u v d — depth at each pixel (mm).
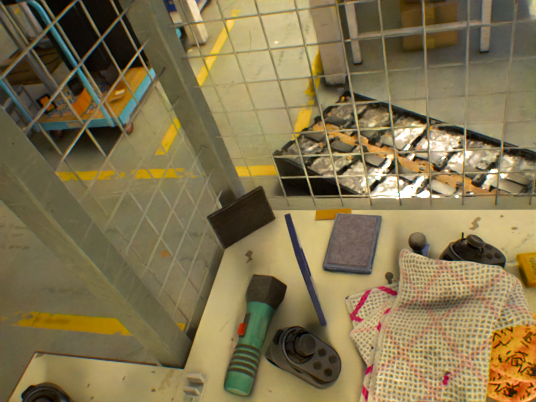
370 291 700
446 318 579
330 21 2365
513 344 553
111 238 2237
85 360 739
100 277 540
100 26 2794
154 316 632
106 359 731
